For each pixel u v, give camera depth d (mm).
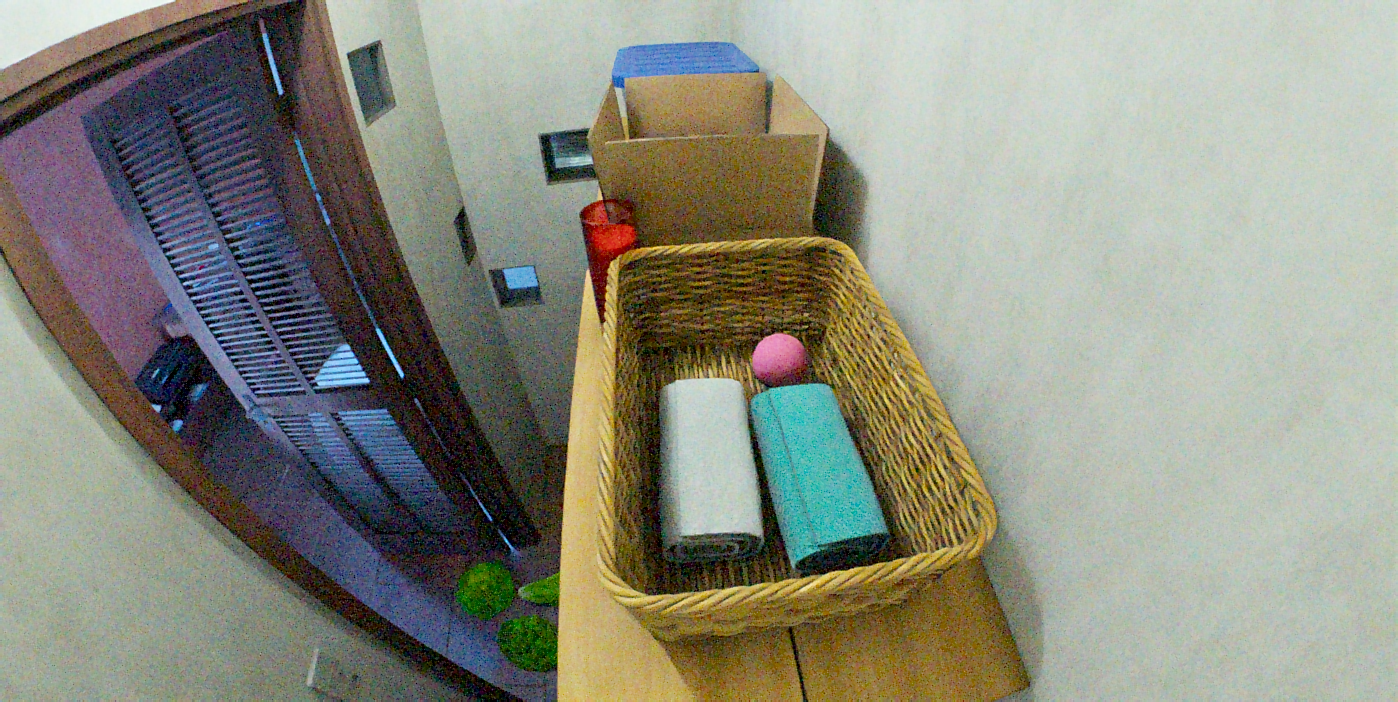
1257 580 128
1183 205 174
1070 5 214
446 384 1368
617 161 523
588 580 377
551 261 1789
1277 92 107
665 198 563
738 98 783
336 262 1015
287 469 2281
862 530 349
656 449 471
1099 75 210
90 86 275
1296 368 119
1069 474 275
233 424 2499
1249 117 125
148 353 2115
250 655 462
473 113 1386
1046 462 300
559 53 1310
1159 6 154
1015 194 311
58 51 190
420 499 1692
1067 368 277
